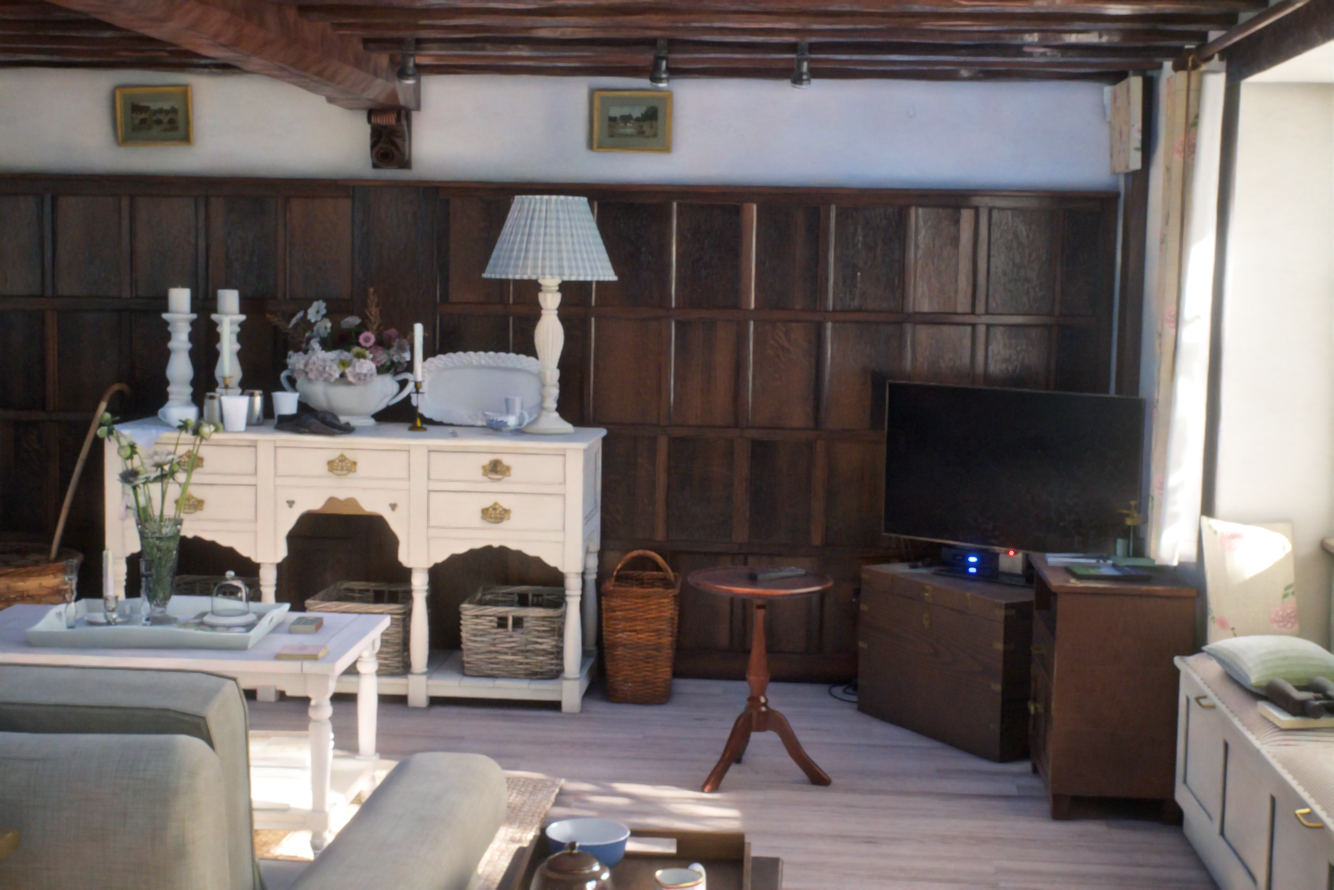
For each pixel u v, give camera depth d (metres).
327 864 2.467
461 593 6.464
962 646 5.521
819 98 6.219
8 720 2.240
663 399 6.328
